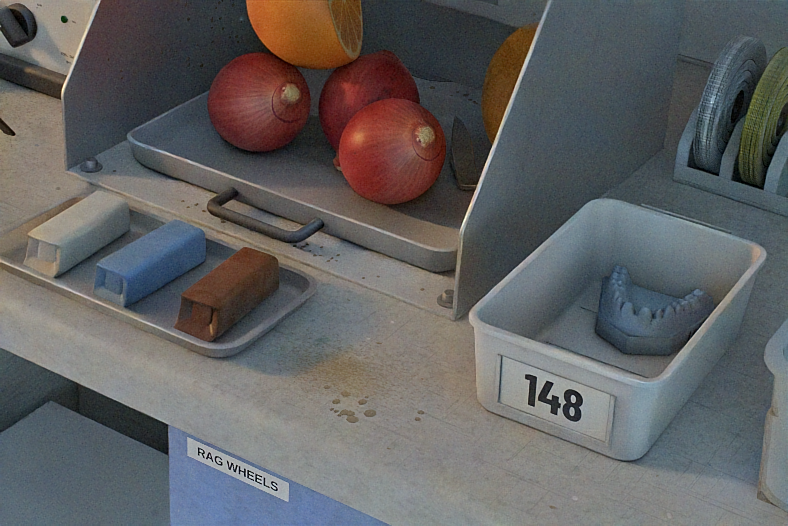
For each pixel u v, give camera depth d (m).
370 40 1.324
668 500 0.848
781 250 1.092
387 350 0.957
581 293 1.017
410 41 1.303
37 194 1.099
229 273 0.970
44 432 1.764
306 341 0.960
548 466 0.868
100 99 1.131
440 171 1.083
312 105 1.235
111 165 1.136
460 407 0.911
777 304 1.029
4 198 1.091
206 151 1.156
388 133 1.053
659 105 1.181
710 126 1.124
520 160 0.996
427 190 1.124
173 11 1.170
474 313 0.884
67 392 1.942
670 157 1.206
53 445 1.744
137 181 1.117
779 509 0.847
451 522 0.845
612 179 1.145
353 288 1.016
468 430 0.892
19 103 1.222
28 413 1.889
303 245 1.053
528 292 0.944
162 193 1.104
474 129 1.210
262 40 1.118
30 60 1.243
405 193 1.069
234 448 0.915
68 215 1.021
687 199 1.149
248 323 0.969
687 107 1.288
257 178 1.125
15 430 1.764
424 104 1.230
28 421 1.779
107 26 1.112
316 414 0.897
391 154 1.052
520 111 0.973
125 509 1.659
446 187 1.130
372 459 0.866
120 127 1.160
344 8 1.119
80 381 0.966
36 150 1.156
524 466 0.867
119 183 1.113
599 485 0.856
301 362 0.940
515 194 1.006
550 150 1.032
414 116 1.056
